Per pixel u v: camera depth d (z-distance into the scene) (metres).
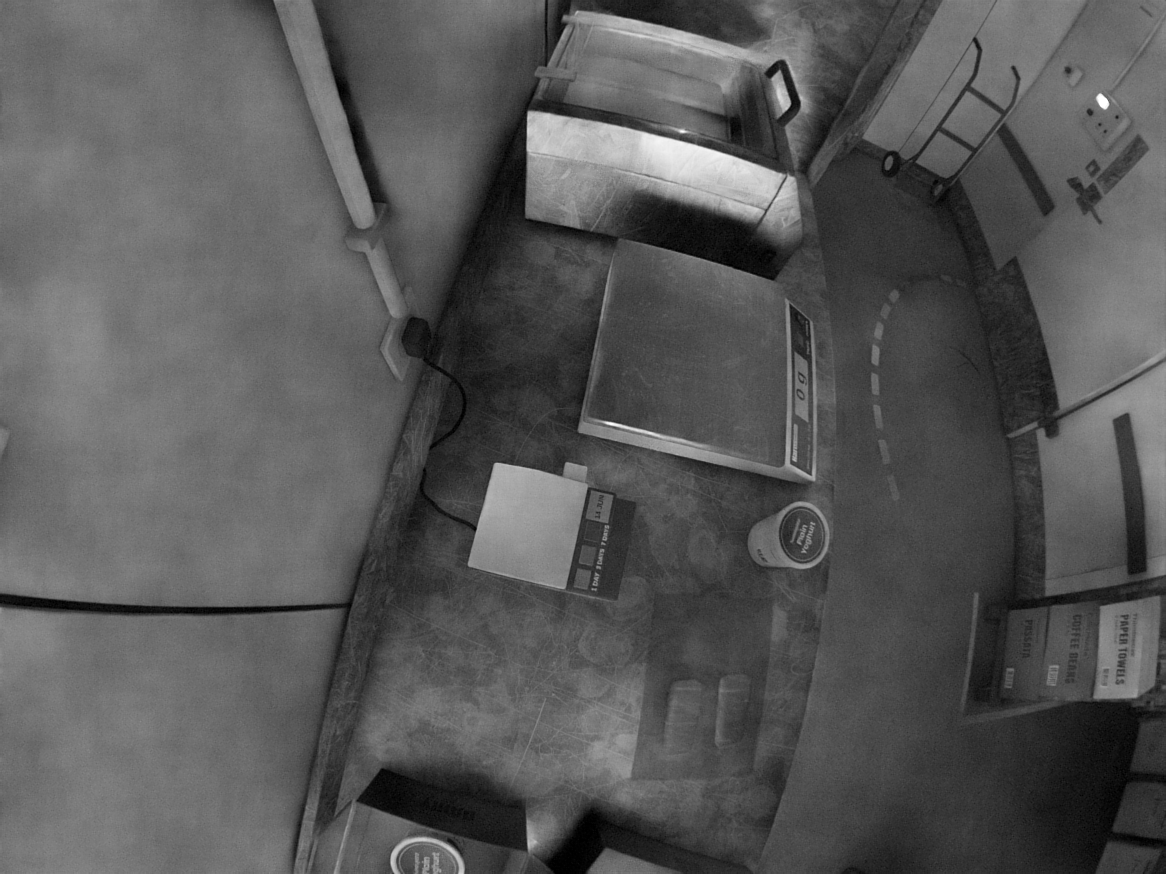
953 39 1.362
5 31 0.055
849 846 1.087
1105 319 1.005
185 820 0.218
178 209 0.179
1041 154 1.329
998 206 1.782
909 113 1.958
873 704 1.309
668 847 0.494
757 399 0.651
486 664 0.616
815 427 0.703
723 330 0.689
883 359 1.821
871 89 0.803
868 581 1.483
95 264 0.140
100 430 0.163
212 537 0.265
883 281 1.986
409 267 0.517
